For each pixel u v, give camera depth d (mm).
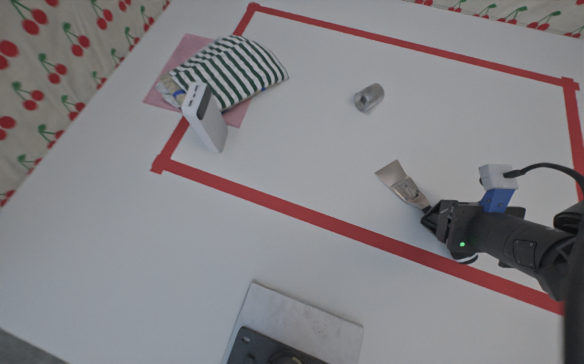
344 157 476
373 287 387
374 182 456
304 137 494
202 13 642
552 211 434
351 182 456
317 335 348
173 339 360
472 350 354
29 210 437
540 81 549
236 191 449
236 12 643
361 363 348
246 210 436
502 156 476
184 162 473
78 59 481
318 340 346
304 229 422
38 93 435
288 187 452
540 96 533
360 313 373
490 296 381
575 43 595
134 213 434
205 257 405
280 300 366
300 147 485
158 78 554
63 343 359
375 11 643
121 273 396
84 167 469
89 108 523
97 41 505
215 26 622
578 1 541
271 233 420
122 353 354
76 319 371
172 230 422
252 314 359
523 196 444
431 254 406
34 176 462
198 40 602
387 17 634
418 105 524
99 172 465
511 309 374
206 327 366
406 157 476
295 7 650
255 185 454
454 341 358
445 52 584
